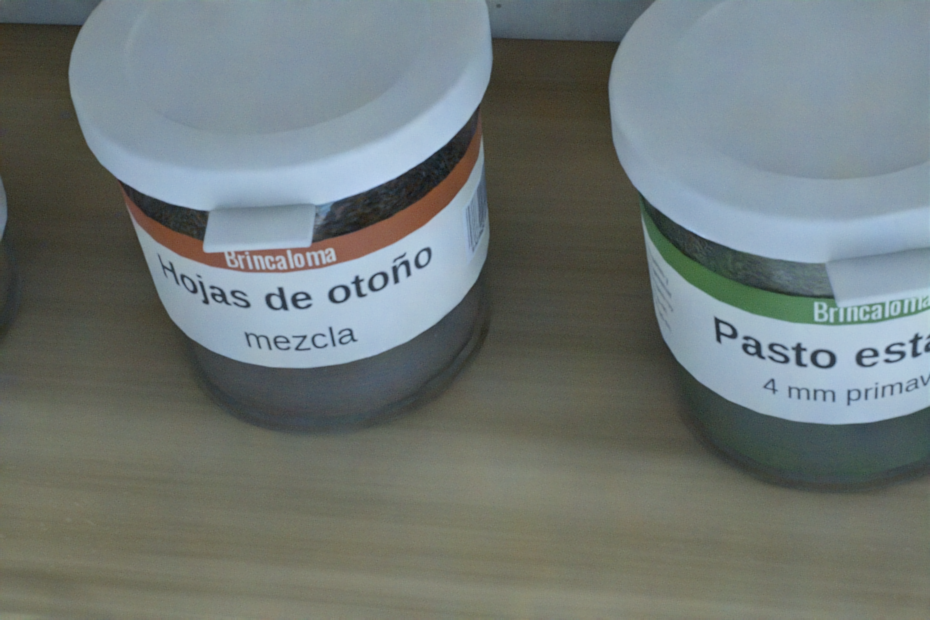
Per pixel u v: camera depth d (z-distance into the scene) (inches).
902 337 17.62
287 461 20.09
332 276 18.72
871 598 18.25
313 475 19.93
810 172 16.97
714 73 17.97
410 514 19.47
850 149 17.11
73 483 20.19
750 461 19.47
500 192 22.45
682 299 18.29
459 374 20.65
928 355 17.89
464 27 18.71
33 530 19.82
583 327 20.91
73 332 21.65
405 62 18.53
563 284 21.37
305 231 17.59
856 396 18.08
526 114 23.31
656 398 20.15
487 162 22.81
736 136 17.37
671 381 20.28
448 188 18.92
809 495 19.12
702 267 17.69
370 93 18.28
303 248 18.44
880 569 18.45
